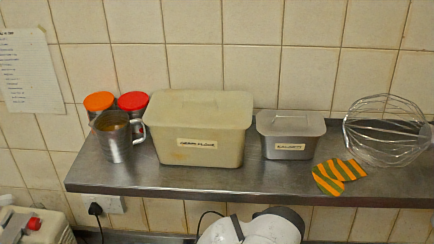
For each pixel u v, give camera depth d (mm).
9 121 1285
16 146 1353
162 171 1043
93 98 1129
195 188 991
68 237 1348
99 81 1157
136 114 1099
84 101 1115
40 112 1245
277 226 829
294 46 1038
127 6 1010
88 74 1146
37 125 1284
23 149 1361
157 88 1154
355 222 1428
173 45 1066
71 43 1090
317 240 1511
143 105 1094
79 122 1260
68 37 1077
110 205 1438
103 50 1094
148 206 1474
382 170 1021
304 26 1000
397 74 1055
